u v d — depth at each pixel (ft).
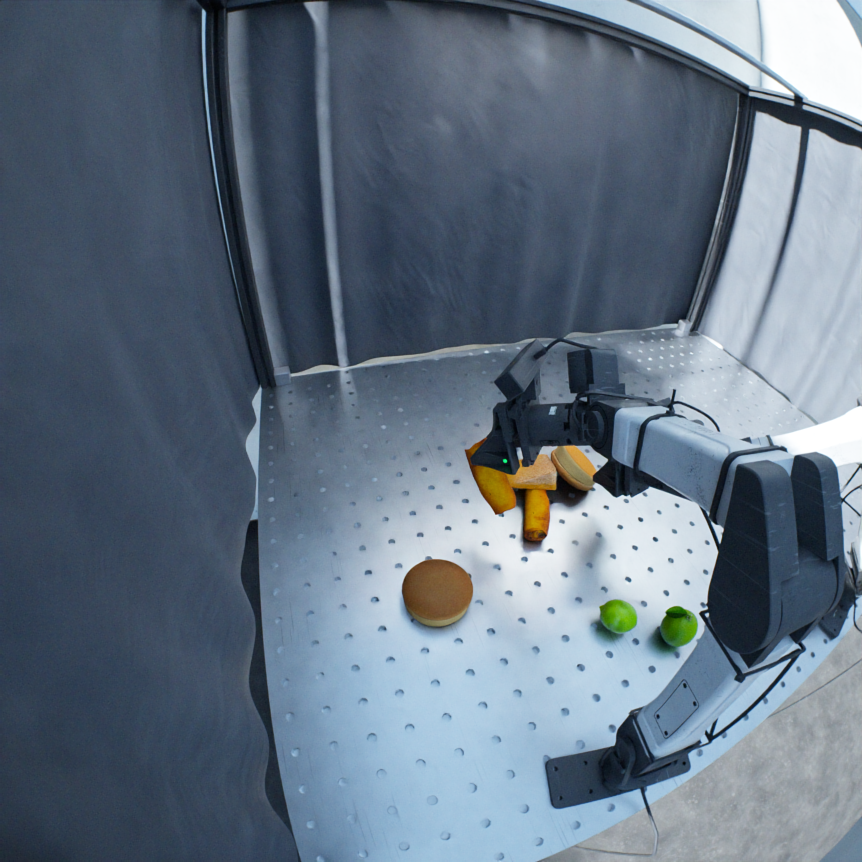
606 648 1.772
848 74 1.703
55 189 0.620
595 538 2.291
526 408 1.746
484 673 1.699
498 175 3.011
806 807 2.082
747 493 0.695
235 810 0.871
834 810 1.619
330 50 2.059
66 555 0.614
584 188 3.225
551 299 3.916
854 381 2.717
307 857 1.013
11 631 0.382
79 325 0.774
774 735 3.208
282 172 2.542
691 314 4.504
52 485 0.646
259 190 2.553
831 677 3.562
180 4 1.153
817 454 0.729
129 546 0.930
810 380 3.200
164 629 0.986
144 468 1.061
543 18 2.138
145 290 1.269
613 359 1.546
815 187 2.579
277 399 3.264
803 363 3.309
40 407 0.632
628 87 2.719
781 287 3.350
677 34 2.725
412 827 1.163
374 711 1.549
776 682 0.763
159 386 1.377
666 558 2.164
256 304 2.906
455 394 3.365
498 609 1.956
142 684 0.714
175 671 0.901
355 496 2.511
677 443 1.023
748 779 2.855
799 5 1.500
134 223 1.155
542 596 2.010
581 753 1.366
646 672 1.657
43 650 0.446
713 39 1.789
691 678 0.901
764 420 3.224
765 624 0.612
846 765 2.266
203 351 1.847
